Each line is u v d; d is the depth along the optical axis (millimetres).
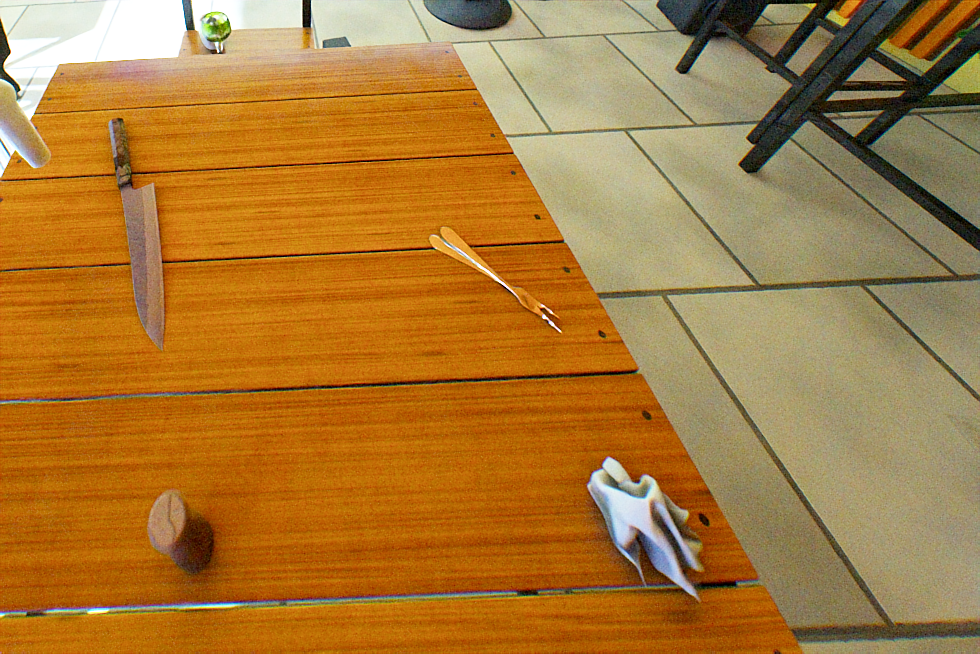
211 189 658
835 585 767
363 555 374
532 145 1515
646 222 1285
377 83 814
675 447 416
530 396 450
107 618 355
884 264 1164
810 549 800
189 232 607
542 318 504
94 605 361
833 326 1063
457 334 496
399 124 736
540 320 503
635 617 342
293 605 356
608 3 2134
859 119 1529
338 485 408
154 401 463
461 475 408
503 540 376
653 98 1651
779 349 1033
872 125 1419
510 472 408
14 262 587
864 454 891
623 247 1233
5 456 435
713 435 924
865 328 1056
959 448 890
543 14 2092
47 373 488
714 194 1342
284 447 430
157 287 549
